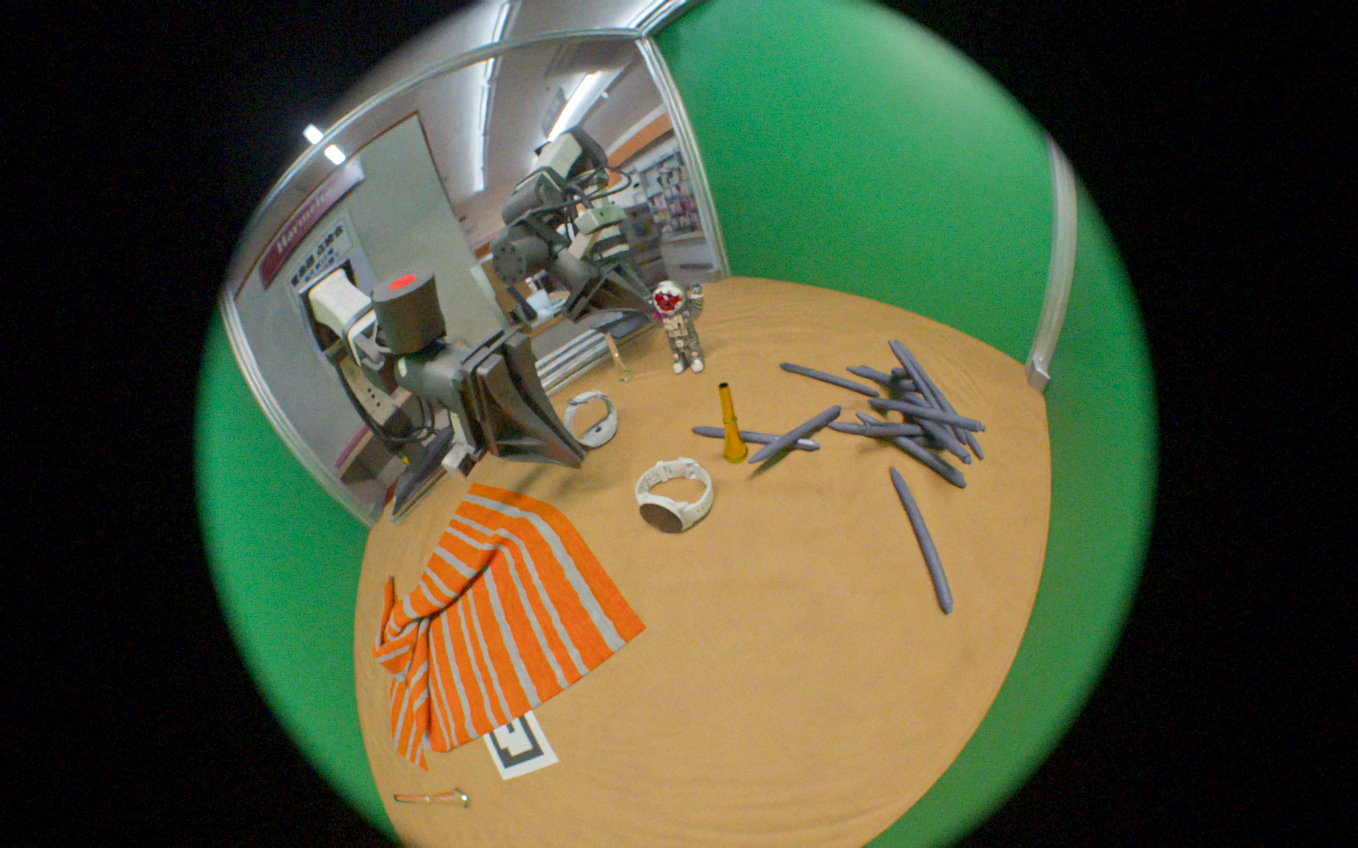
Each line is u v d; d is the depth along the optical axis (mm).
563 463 237
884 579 156
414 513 394
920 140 127
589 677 165
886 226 316
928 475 193
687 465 269
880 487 207
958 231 200
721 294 647
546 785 90
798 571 186
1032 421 156
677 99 344
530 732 129
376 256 549
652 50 194
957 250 226
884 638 128
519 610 216
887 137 170
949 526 155
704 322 539
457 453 232
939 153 120
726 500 250
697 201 592
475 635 201
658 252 3571
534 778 94
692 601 195
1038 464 127
